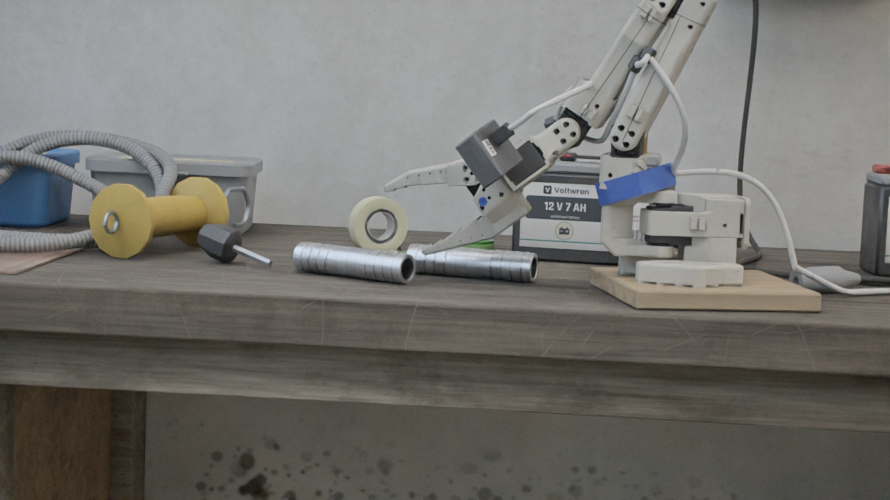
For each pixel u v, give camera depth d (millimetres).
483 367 1560
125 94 2117
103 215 1740
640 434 2106
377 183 2102
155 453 2160
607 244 1596
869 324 1502
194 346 1581
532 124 2079
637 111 1567
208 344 1579
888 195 1815
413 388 1568
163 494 2165
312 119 2101
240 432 2148
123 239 1734
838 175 2054
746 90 2001
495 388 1561
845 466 2089
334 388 1574
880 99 2042
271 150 2109
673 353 1511
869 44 2036
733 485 2103
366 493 2143
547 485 2122
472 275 1686
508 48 2072
